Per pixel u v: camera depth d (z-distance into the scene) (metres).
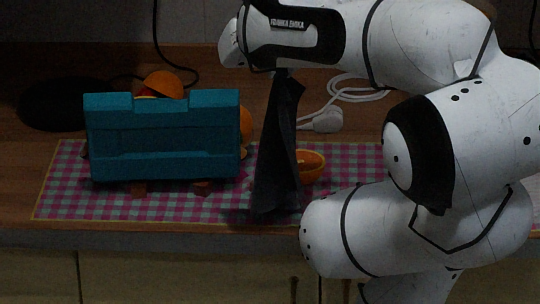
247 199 2.106
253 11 1.597
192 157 2.073
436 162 1.243
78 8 2.509
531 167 1.287
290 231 2.025
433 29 1.309
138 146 2.060
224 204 2.093
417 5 1.350
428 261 1.443
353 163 2.202
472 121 1.252
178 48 2.525
